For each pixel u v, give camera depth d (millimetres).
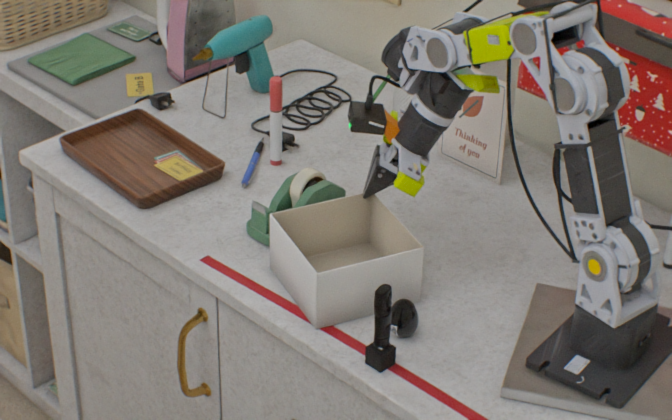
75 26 2564
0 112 2477
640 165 1904
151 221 1817
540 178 1938
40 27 2502
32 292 2715
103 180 1889
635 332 1508
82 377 2137
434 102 1649
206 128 2037
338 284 1603
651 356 1553
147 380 1976
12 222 2604
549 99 1468
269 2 2373
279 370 1689
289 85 2162
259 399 1750
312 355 1602
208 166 1927
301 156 1973
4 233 2663
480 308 1669
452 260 1757
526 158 1985
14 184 2570
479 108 1891
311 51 2269
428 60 1609
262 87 2122
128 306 1934
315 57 2250
